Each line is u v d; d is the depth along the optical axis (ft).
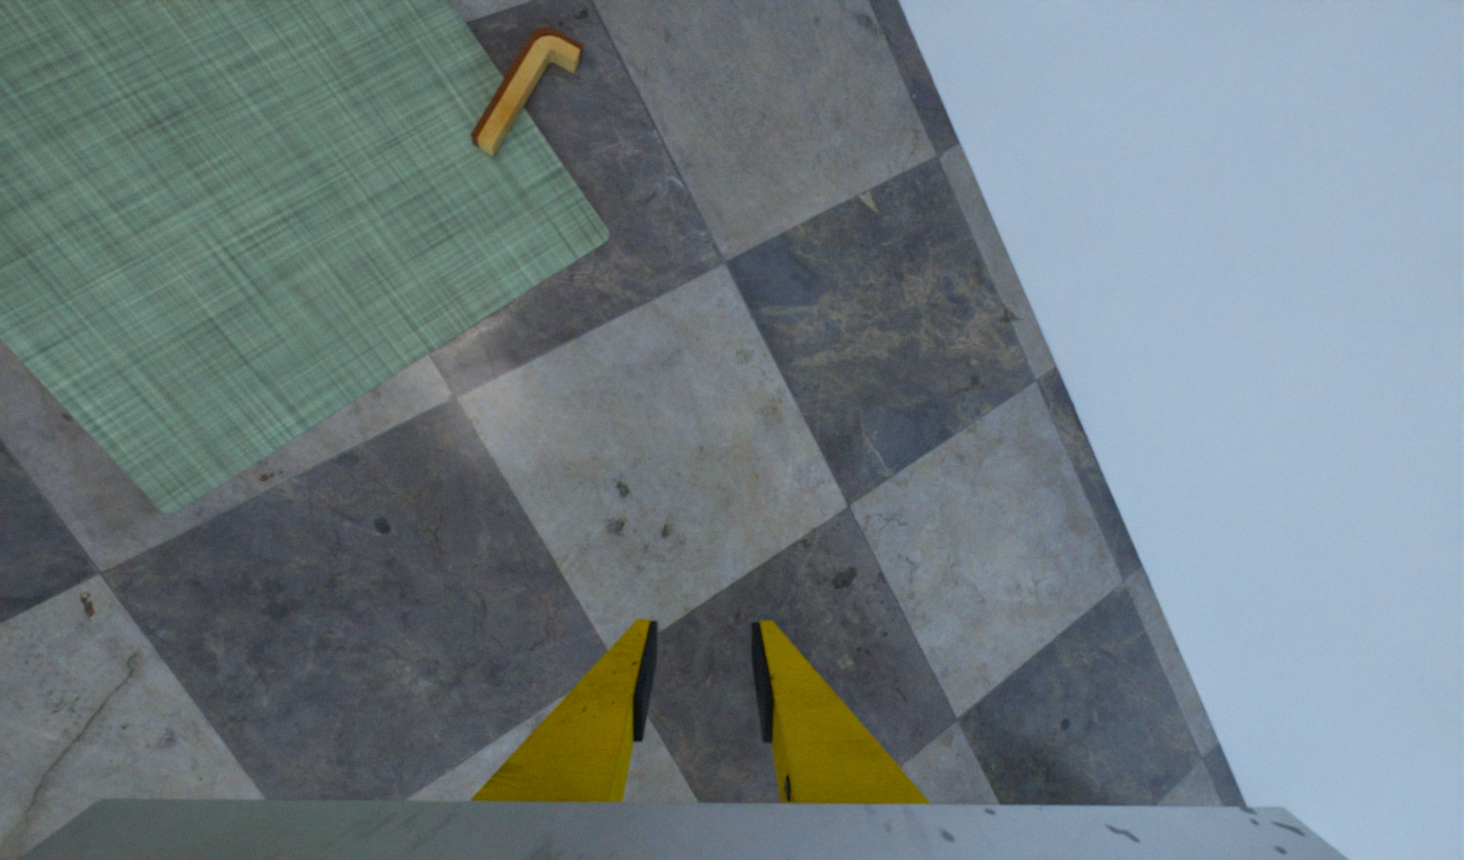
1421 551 1.064
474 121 1.161
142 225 1.009
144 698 1.018
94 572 0.997
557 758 0.301
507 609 1.188
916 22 1.430
